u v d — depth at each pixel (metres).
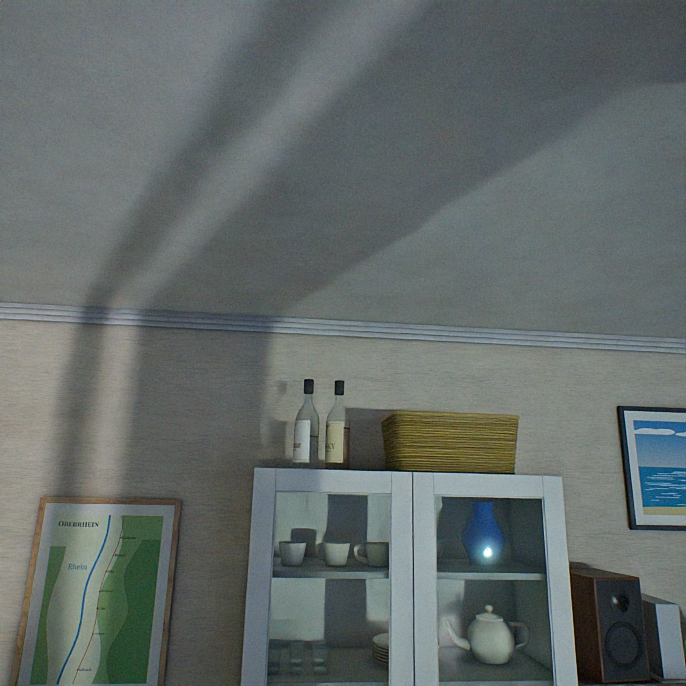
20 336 1.957
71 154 1.058
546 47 0.779
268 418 1.976
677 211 1.215
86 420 1.908
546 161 1.044
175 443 1.920
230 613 1.802
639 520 2.013
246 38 0.775
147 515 1.841
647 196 1.157
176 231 1.367
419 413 1.683
